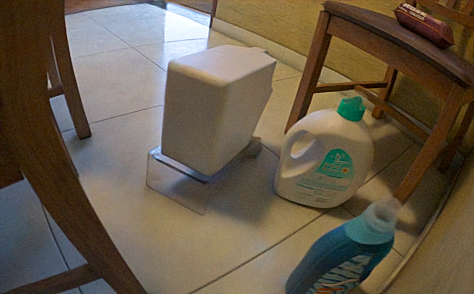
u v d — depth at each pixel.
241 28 1.604
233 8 1.602
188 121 0.553
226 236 0.602
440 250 0.294
